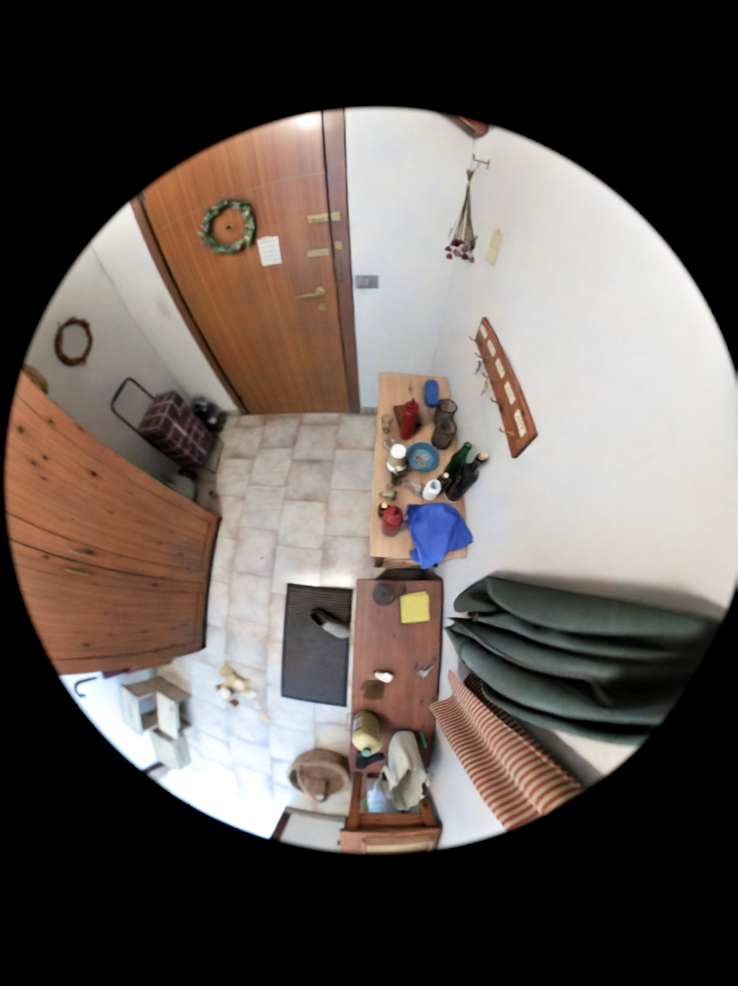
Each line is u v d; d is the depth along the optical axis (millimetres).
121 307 720
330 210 596
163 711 728
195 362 1354
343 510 1621
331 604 1362
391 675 788
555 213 182
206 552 1341
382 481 837
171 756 542
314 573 1445
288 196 504
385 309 1110
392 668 839
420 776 451
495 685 259
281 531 1553
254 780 702
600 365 227
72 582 371
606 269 151
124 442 1051
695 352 73
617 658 118
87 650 332
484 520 662
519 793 110
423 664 845
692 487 102
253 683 1105
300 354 1386
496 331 548
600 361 225
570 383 301
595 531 251
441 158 348
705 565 74
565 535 318
